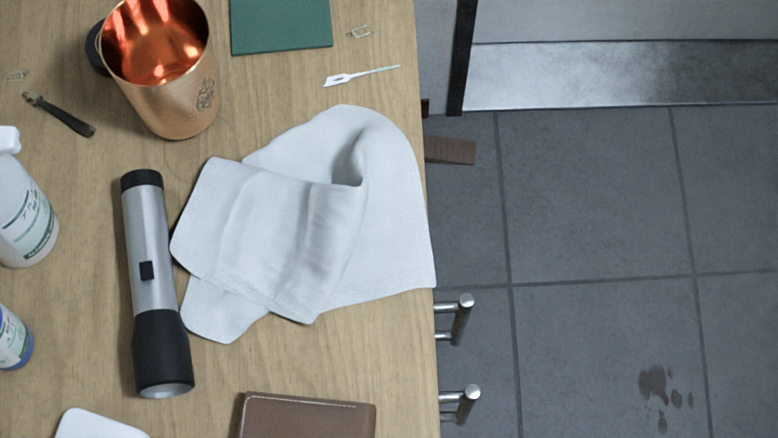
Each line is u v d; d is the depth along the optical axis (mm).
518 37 1792
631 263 1677
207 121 800
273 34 845
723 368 1614
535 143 1749
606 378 1614
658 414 1593
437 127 1762
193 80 726
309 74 836
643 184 1722
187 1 738
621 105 1767
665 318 1645
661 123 1759
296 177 804
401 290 770
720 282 1663
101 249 790
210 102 781
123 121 826
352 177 773
